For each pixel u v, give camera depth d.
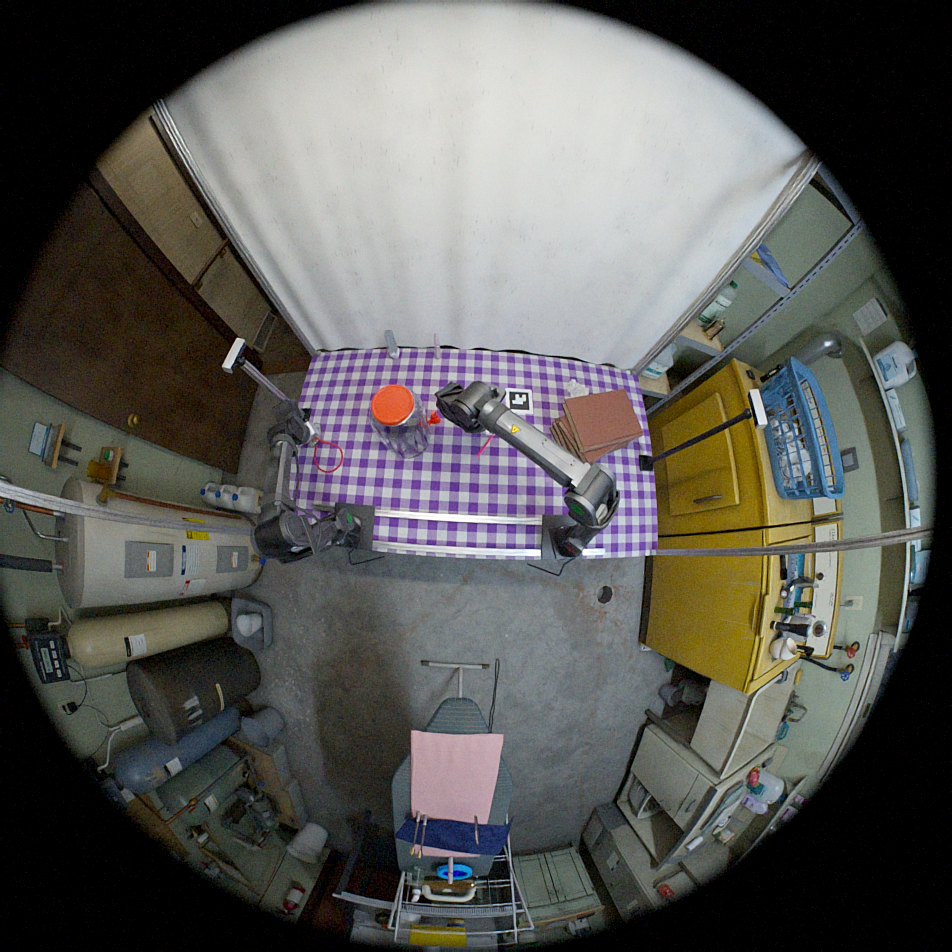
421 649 1.371
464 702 0.565
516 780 1.119
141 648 0.551
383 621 1.406
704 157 0.157
